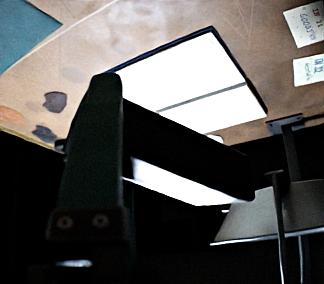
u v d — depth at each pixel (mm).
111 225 73
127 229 73
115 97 134
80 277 3829
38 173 4152
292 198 342
